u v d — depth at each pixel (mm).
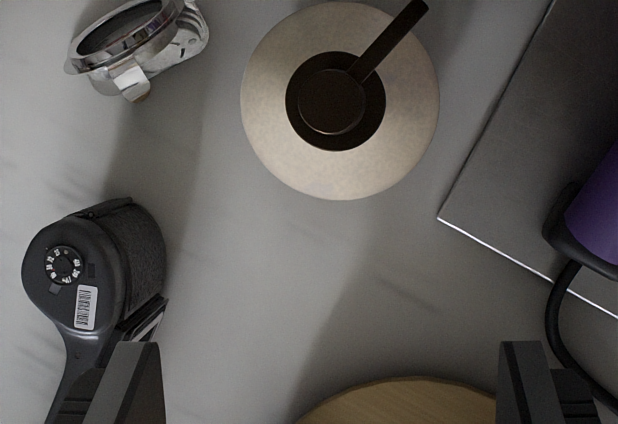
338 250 480
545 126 451
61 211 510
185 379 501
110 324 412
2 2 509
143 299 452
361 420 461
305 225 483
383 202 474
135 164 499
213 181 491
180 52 490
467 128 463
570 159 449
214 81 488
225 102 487
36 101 509
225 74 486
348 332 481
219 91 488
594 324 455
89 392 181
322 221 481
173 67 492
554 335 448
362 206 476
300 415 489
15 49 509
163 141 496
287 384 490
